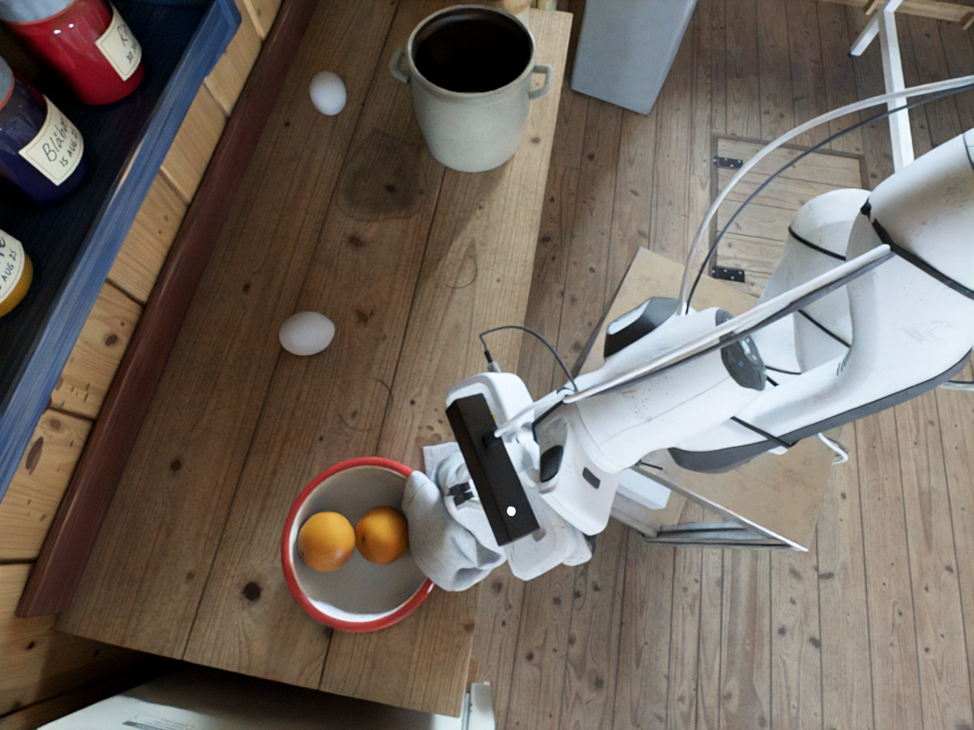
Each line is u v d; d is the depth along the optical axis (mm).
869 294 314
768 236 1839
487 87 901
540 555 455
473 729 730
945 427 1598
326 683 611
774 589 1433
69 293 402
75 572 634
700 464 468
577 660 1371
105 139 469
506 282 801
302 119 913
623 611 1413
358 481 672
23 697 604
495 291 795
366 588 644
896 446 1576
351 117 915
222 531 673
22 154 390
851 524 1495
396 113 919
